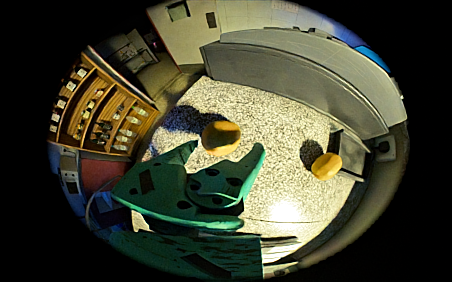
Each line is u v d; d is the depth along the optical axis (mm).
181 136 159
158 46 1903
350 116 100
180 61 1146
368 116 63
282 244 61
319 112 155
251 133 152
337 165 86
